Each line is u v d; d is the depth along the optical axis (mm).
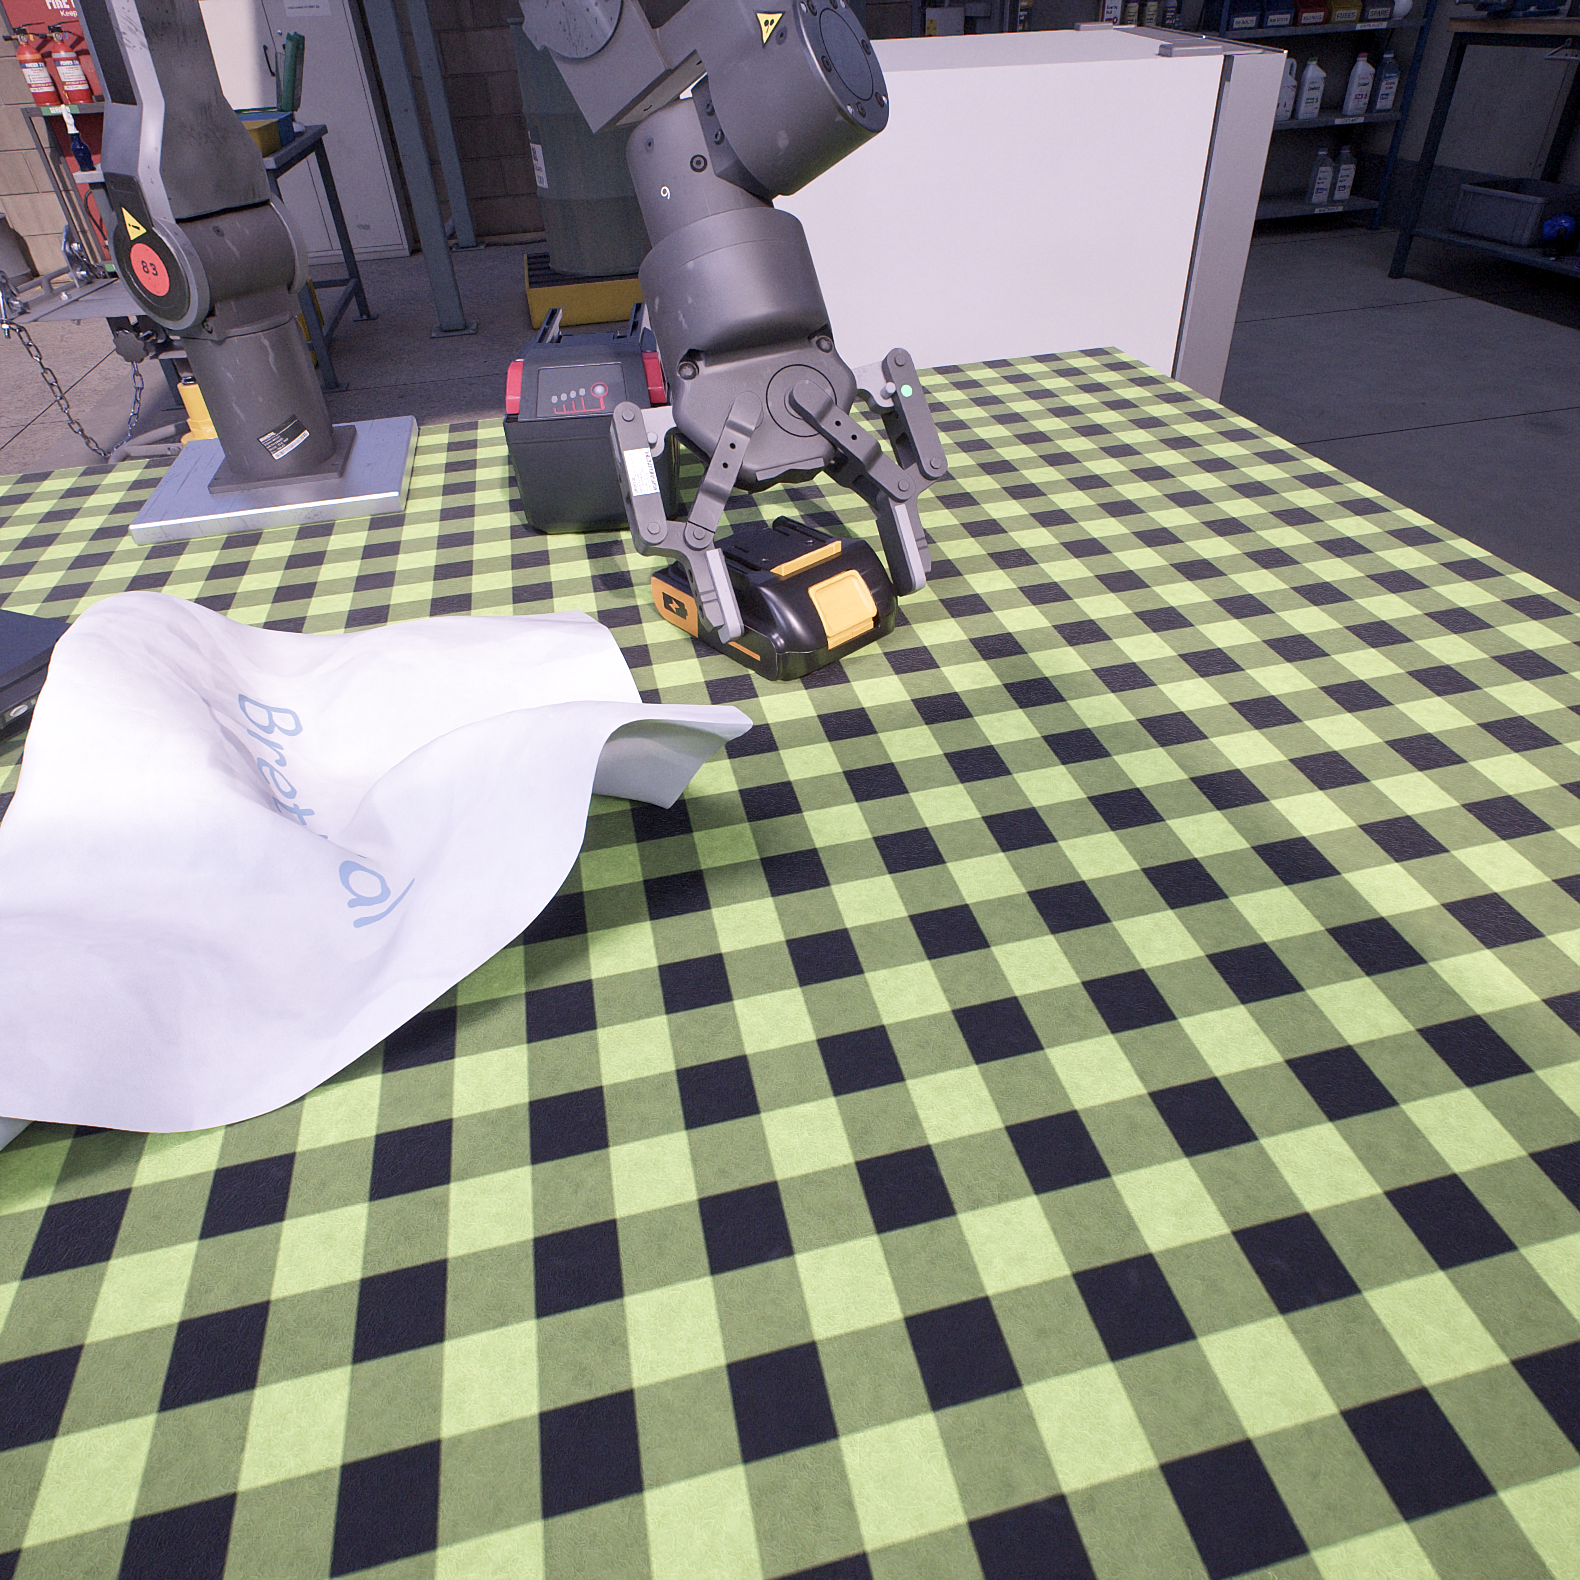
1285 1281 241
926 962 324
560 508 583
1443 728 409
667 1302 244
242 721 401
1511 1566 197
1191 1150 269
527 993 322
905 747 416
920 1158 271
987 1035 301
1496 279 4340
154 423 3633
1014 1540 204
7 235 5526
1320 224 5400
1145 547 550
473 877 320
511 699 436
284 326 617
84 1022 286
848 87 401
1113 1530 204
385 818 369
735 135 412
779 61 391
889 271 1395
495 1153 278
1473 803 373
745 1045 302
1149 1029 300
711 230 420
